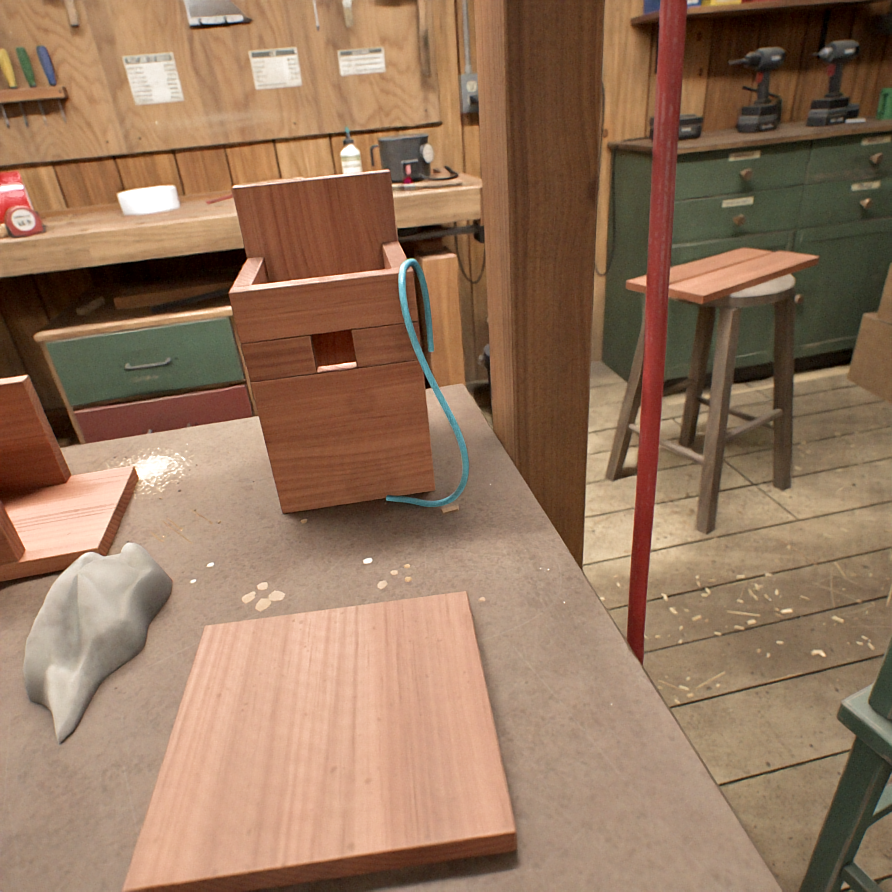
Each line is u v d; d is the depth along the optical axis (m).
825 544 1.604
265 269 0.567
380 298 0.482
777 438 1.759
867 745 0.702
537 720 0.356
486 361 2.332
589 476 1.974
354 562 0.493
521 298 0.619
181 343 1.734
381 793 0.309
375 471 0.554
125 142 2.026
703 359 1.881
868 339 2.283
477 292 2.516
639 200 2.218
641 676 0.376
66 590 0.412
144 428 1.824
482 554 0.489
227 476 0.629
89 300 1.849
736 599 1.463
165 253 1.579
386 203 0.567
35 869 0.307
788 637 1.352
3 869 0.308
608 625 0.414
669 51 0.371
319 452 0.537
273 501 0.581
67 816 0.329
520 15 0.507
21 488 0.604
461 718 0.343
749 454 2.008
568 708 0.361
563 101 0.543
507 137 0.549
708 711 1.211
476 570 0.473
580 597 0.439
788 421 1.725
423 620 0.410
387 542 0.512
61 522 0.550
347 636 0.403
